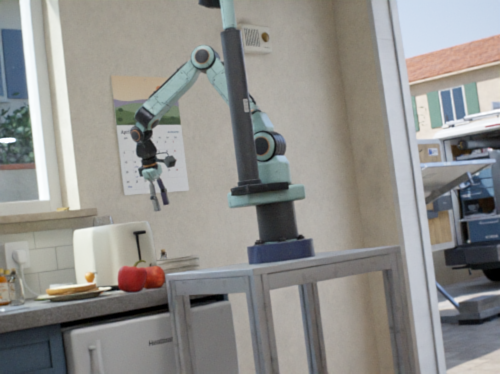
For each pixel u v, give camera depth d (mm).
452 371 5642
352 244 4007
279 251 2221
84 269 2701
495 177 10778
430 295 3982
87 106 3088
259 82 3714
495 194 10726
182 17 3456
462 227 11333
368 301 4037
